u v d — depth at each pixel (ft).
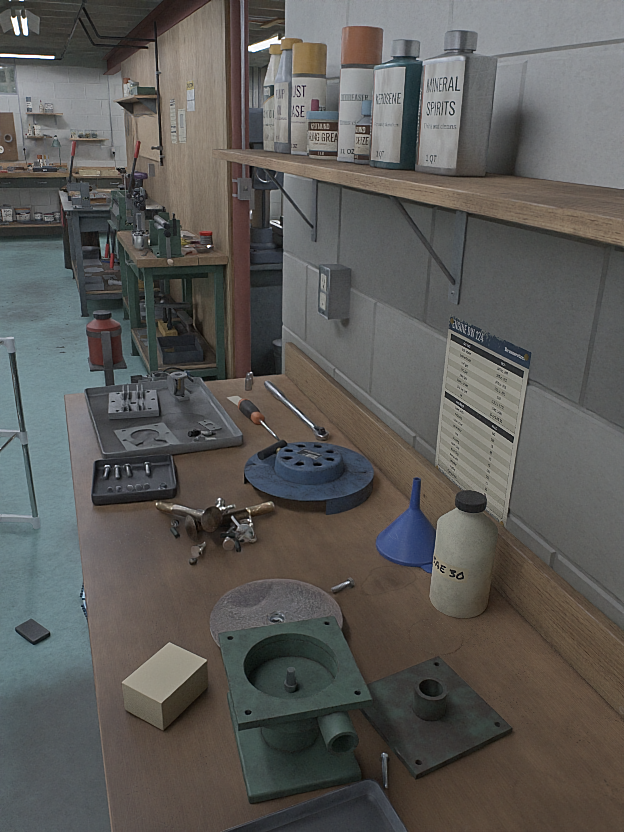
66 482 10.598
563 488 3.008
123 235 15.033
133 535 3.831
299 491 4.126
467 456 3.704
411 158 3.155
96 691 2.774
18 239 31.976
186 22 14.218
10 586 8.194
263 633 2.601
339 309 4.975
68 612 7.794
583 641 2.882
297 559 3.663
